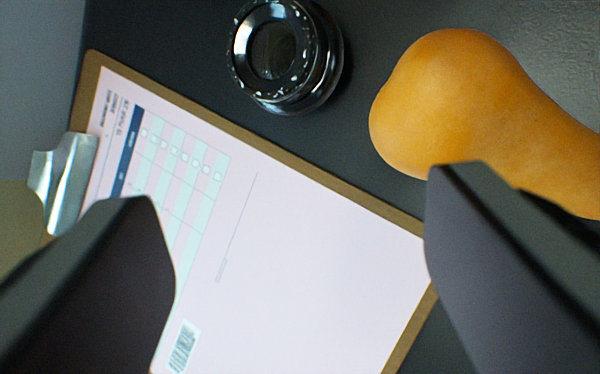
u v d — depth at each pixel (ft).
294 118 0.840
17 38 1.139
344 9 0.771
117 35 1.045
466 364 0.732
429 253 0.224
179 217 0.996
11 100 1.180
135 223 0.190
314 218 0.827
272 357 0.907
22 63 1.167
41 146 1.294
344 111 0.788
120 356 0.166
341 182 0.795
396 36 0.732
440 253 0.205
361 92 0.770
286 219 0.858
